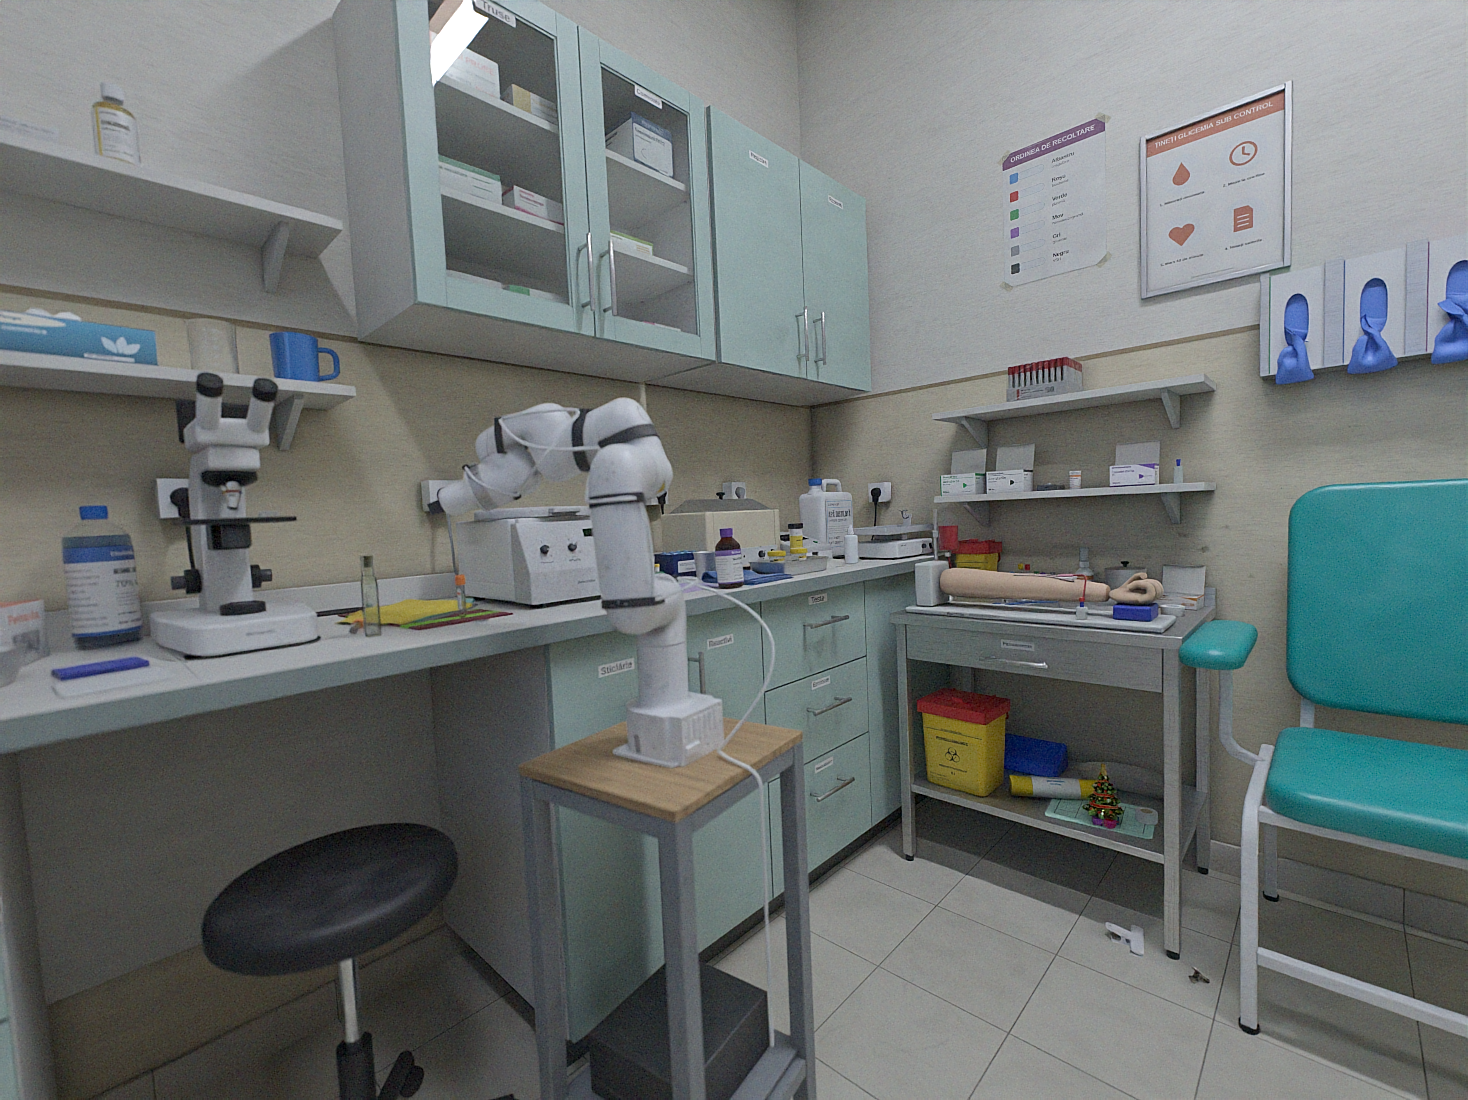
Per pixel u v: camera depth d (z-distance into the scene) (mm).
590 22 1877
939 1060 1242
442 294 1241
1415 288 1423
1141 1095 1151
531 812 985
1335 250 1567
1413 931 1540
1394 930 1546
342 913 866
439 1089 1228
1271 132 1626
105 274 1146
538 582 1285
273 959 817
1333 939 1525
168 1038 1218
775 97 2489
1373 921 1582
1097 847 1972
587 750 1044
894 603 2037
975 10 2102
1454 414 1454
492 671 1304
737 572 1491
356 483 1442
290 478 1351
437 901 951
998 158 2087
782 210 1990
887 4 2308
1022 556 2129
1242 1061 1210
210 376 909
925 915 1682
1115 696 1970
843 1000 1404
